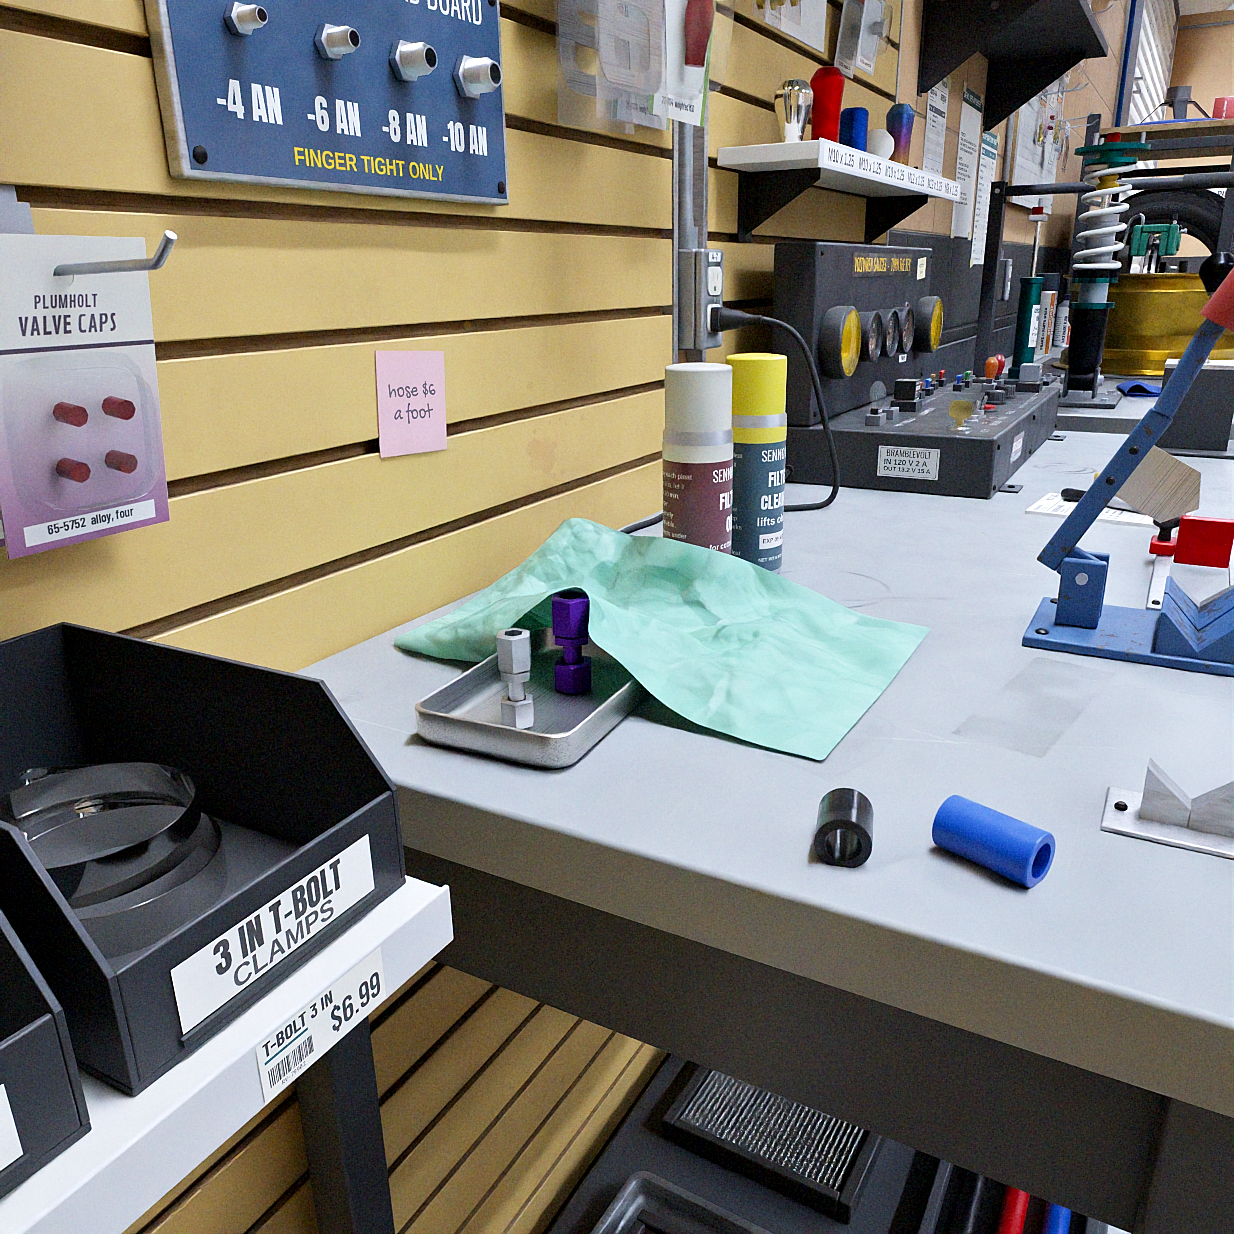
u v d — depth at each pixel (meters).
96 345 0.463
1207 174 2.003
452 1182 0.938
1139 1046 0.360
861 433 1.170
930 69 1.798
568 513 0.943
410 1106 0.860
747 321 1.068
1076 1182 0.458
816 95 1.182
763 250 1.258
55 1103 0.296
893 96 1.643
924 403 1.392
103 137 0.503
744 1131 1.159
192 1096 0.320
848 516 1.058
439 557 0.785
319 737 0.427
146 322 0.482
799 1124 1.162
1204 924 0.393
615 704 0.562
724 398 0.721
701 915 0.442
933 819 0.471
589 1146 1.196
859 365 1.334
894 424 1.206
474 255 0.768
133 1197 0.306
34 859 0.308
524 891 0.580
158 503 0.515
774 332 1.185
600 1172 1.125
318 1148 0.702
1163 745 0.540
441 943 0.429
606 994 0.572
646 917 0.459
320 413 0.656
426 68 0.643
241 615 0.623
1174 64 7.280
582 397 0.959
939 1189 1.064
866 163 1.178
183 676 0.460
